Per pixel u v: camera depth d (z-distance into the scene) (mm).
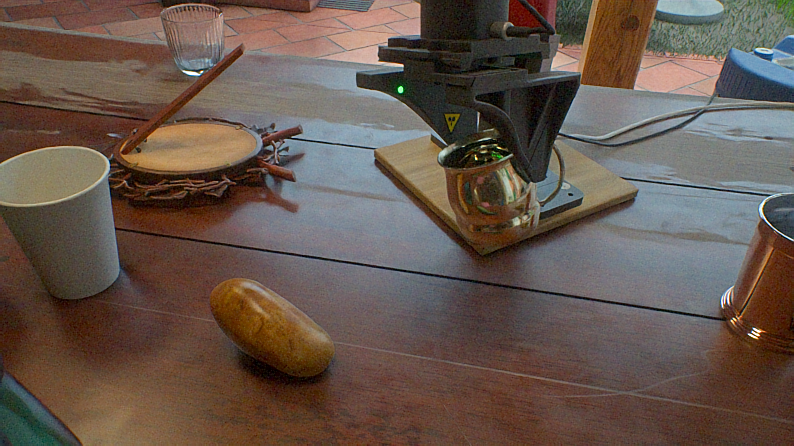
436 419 462
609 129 837
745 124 856
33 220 490
